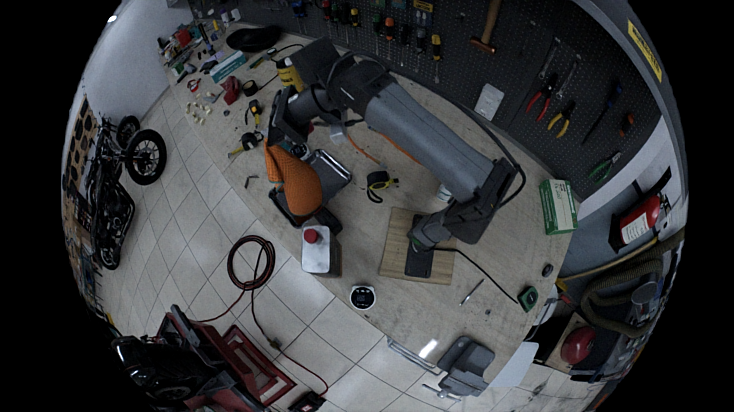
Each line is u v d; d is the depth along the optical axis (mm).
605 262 762
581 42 330
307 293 1465
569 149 646
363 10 811
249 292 1450
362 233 741
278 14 1138
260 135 911
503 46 575
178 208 1724
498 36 558
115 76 1135
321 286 1486
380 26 843
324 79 323
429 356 572
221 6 1399
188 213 1703
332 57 333
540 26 413
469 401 1042
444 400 1078
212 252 1565
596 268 826
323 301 1443
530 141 782
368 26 880
